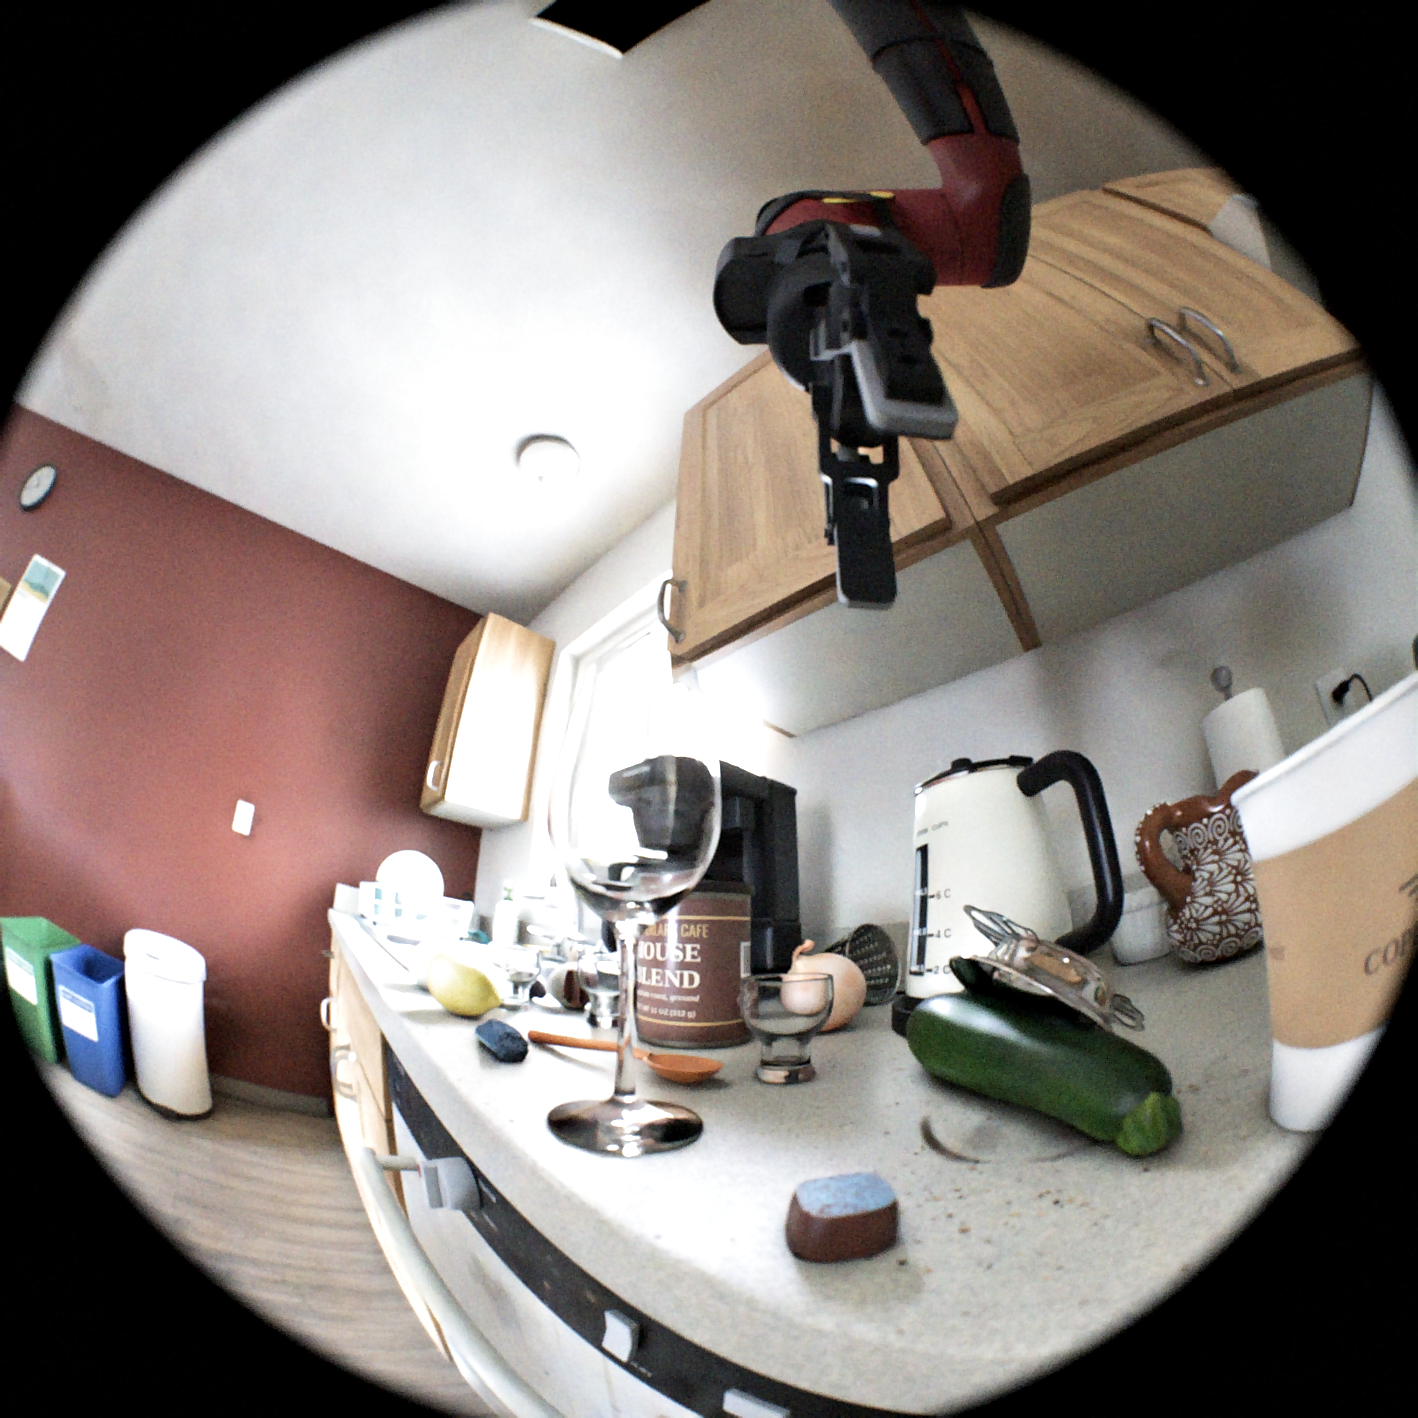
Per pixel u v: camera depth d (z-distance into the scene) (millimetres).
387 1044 361
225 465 1121
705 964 339
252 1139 502
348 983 675
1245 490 249
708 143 521
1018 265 166
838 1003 336
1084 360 312
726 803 630
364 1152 225
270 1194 322
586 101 373
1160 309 216
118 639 817
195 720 1093
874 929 530
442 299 860
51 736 479
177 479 1044
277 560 1484
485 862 1811
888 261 79
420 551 1820
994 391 409
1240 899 154
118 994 404
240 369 785
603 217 717
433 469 1440
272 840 1242
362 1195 467
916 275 80
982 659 643
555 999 445
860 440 163
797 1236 62
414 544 1777
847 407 150
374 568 1867
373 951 574
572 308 969
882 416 90
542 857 1538
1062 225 322
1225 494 270
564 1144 126
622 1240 70
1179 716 410
